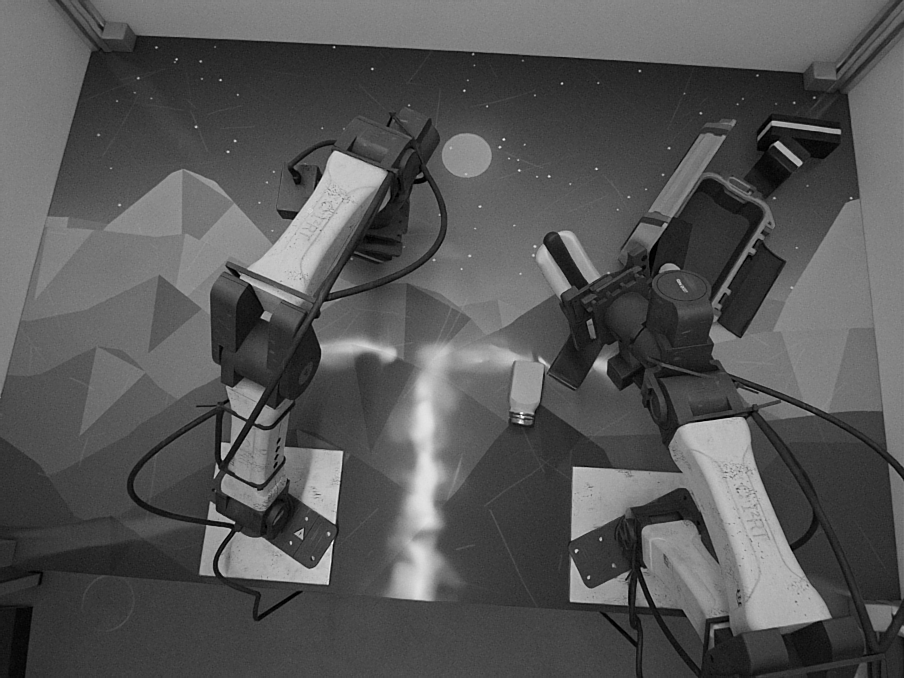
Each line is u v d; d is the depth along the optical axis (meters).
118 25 1.056
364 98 1.060
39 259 0.984
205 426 0.916
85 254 0.986
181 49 1.086
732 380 0.609
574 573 0.855
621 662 1.582
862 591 0.858
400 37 1.059
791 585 0.466
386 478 0.897
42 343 0.948
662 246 0.877
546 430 0.916
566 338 0.952
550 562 0.868
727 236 0.988
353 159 0.613
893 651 1.119
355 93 1.062
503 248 0.989
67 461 0.902
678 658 1.584
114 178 1.021
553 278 0.772
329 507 0.877
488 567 0.867
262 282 0.547
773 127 0.988
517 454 0.907
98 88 1.065
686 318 0.565
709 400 0.568
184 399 0.926
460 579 0.862
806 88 1.061
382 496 0.891
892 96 0.943
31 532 0.877
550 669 1.578
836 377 0.936
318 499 0.880
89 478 0.896
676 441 0.568
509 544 0.874
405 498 0.890
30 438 0.911
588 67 1.077
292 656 1.584
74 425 0.916
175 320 0.958
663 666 1.579
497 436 0.913
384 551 0.872
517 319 0.959
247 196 1.012
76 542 0.873
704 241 0.986
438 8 0.988
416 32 1.045
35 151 0.965
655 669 1.578
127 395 0.928
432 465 0.902
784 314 0.962
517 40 1.048
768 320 0.959
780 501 0.890
